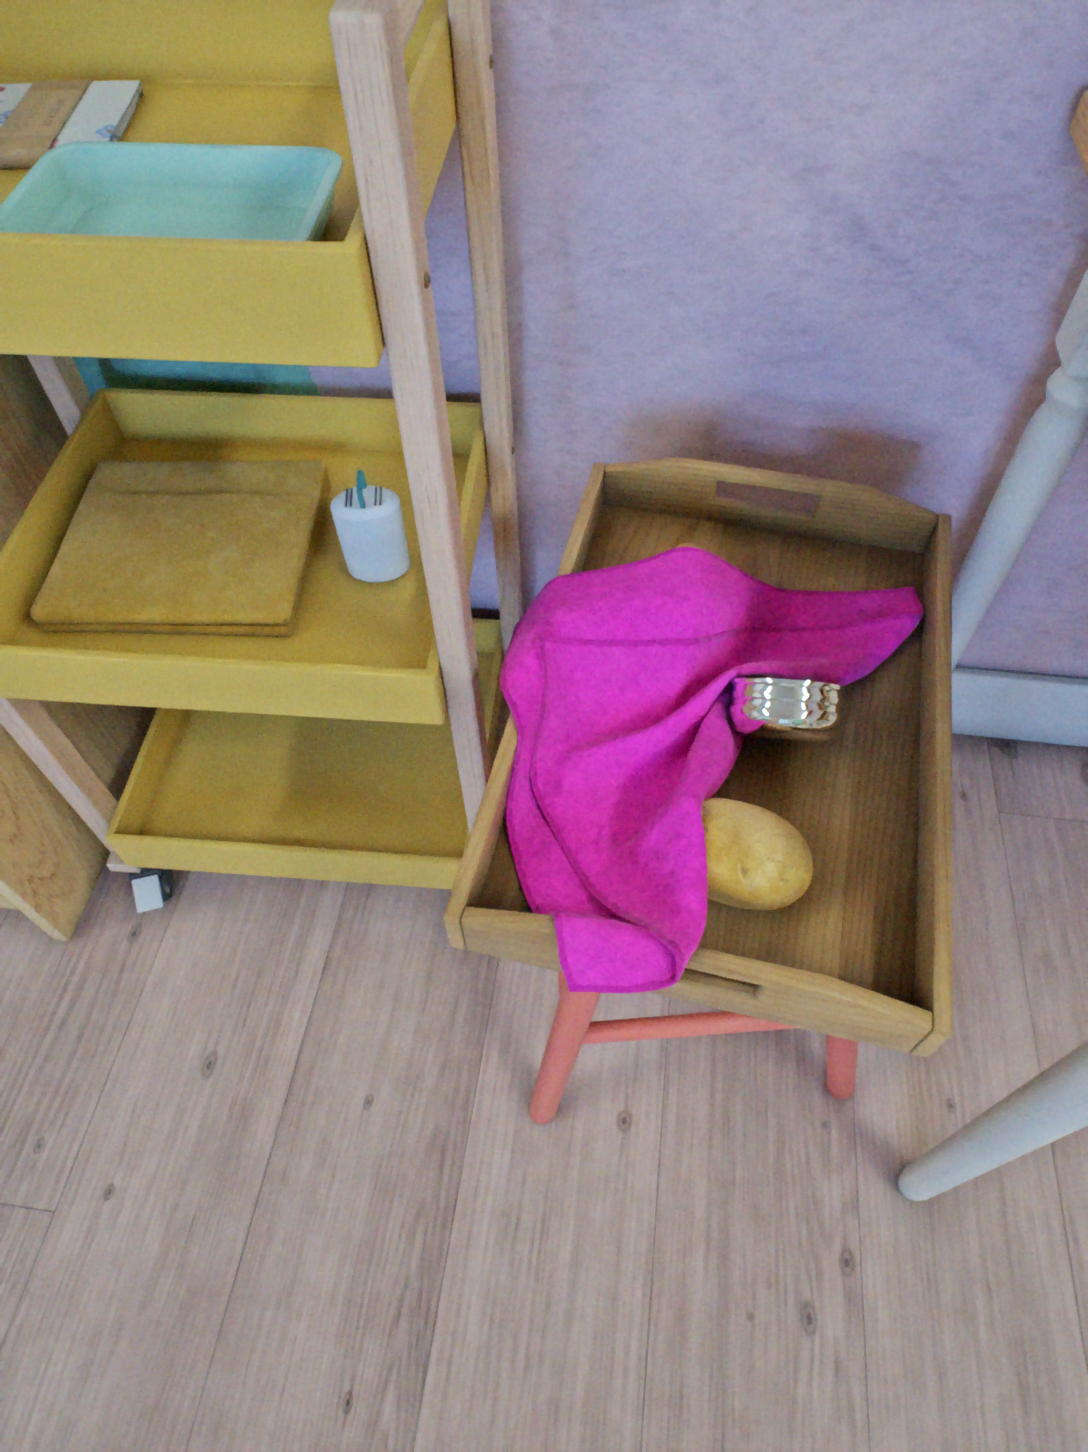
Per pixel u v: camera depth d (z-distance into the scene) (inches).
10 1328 33.50
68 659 28.09
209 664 27.72
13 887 37.62
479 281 29.04
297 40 25.45
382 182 16.52
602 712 26.41
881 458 35.56
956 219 28.29
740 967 20.10
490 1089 38.01
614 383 34.51
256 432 36.41
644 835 22.87
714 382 33.91
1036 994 39.94
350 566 31.99
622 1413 31.83
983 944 41.26
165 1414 32.00
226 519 32.67
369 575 31.98
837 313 31.18
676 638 25.69
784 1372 32.42
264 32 25.36
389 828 40.56
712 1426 31.59
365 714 29.13
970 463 35.20
